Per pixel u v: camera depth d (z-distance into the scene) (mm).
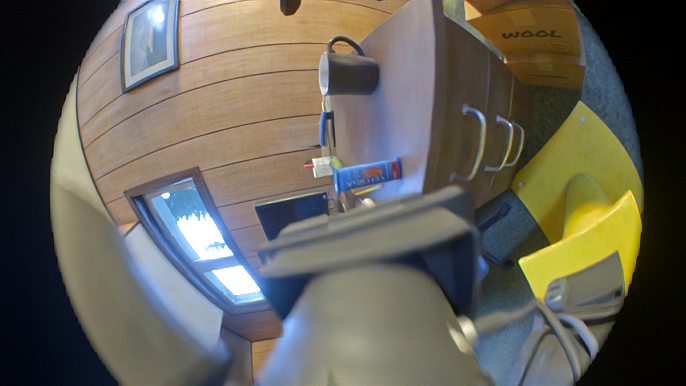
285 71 560
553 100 239
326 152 678
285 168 770
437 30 106
